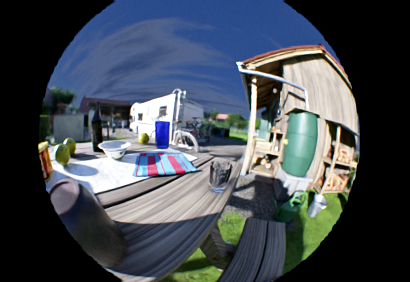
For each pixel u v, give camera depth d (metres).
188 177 0.228
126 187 0.136
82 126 1.699
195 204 0.138
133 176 0.177
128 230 0.053
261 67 1.256
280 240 0.109
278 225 0.202
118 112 10.147
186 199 0.148
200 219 0.105
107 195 0.091
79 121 1.516
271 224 0.229
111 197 0.093
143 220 0.081
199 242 0.065
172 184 0.188
